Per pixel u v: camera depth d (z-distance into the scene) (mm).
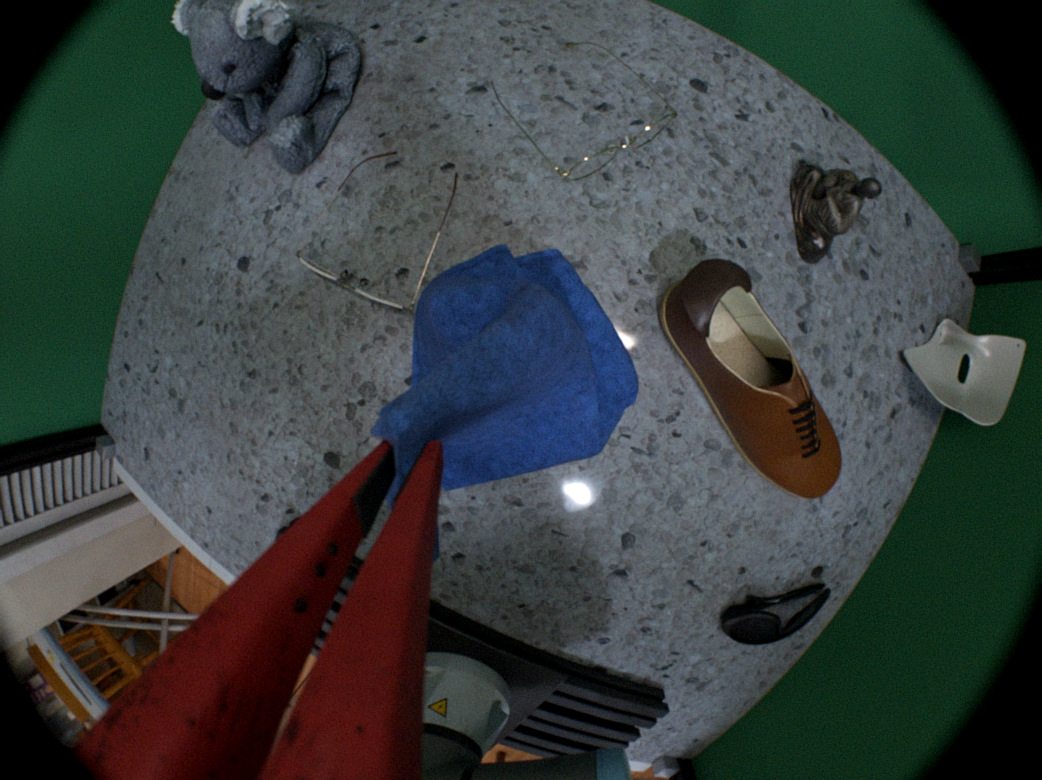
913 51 134
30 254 205
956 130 161
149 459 406
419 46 320
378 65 326
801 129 293
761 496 340
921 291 295
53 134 163
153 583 1369
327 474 376
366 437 368
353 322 357
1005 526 160
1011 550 141
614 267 332
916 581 250
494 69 318
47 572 410
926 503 285
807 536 339
